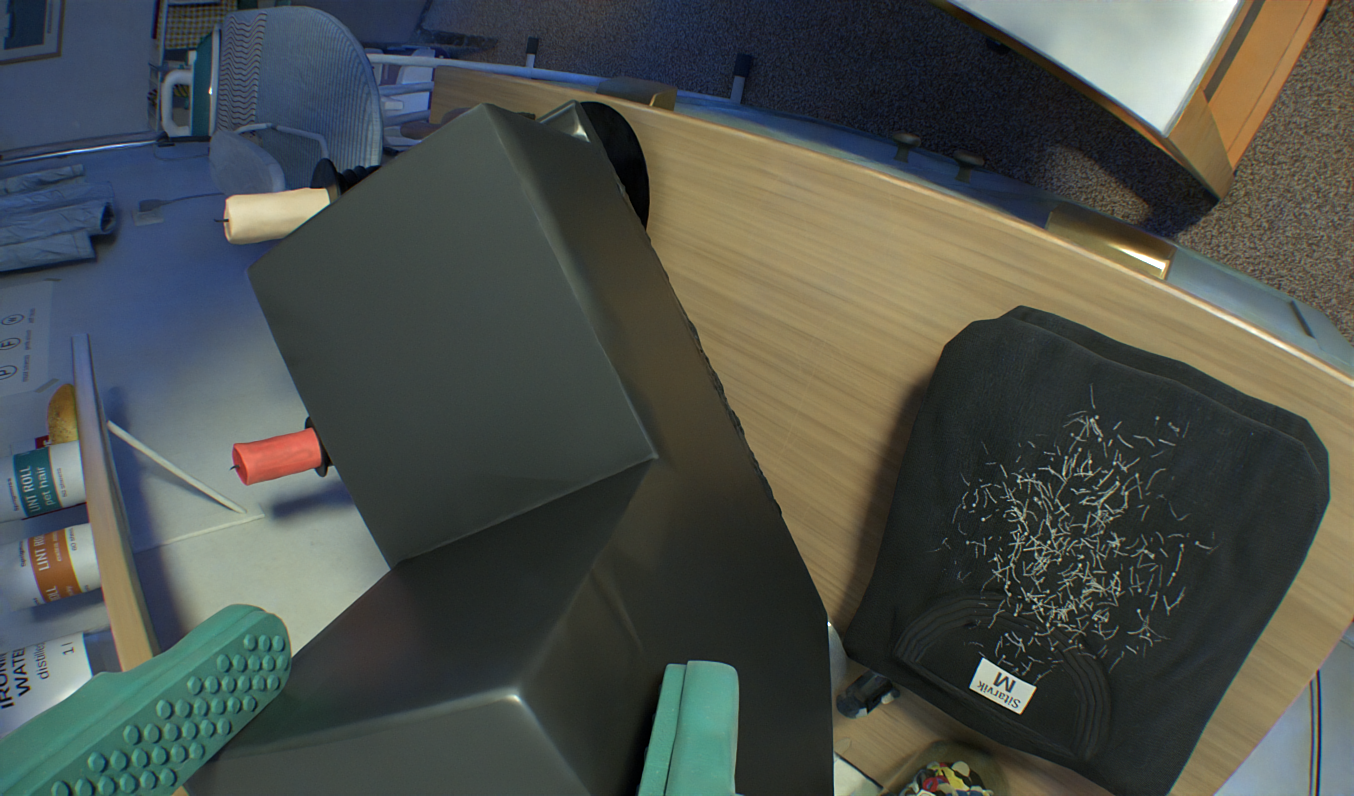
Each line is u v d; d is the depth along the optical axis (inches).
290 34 38.06
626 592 4.92
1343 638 29.42
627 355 7.34
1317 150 28.93
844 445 18.79
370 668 4.25
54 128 84.62
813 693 8.55
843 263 17.77
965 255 15.46
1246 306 17.46
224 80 53.20
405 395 7.16
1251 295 24.09
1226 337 11.63
